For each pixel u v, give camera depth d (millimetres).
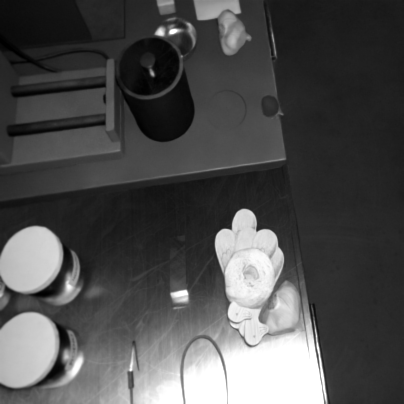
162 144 715
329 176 1666
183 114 691
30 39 746
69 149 668
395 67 1868
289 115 1750
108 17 791
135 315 617
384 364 1437
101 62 763
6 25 713
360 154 1708
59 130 660
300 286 642
